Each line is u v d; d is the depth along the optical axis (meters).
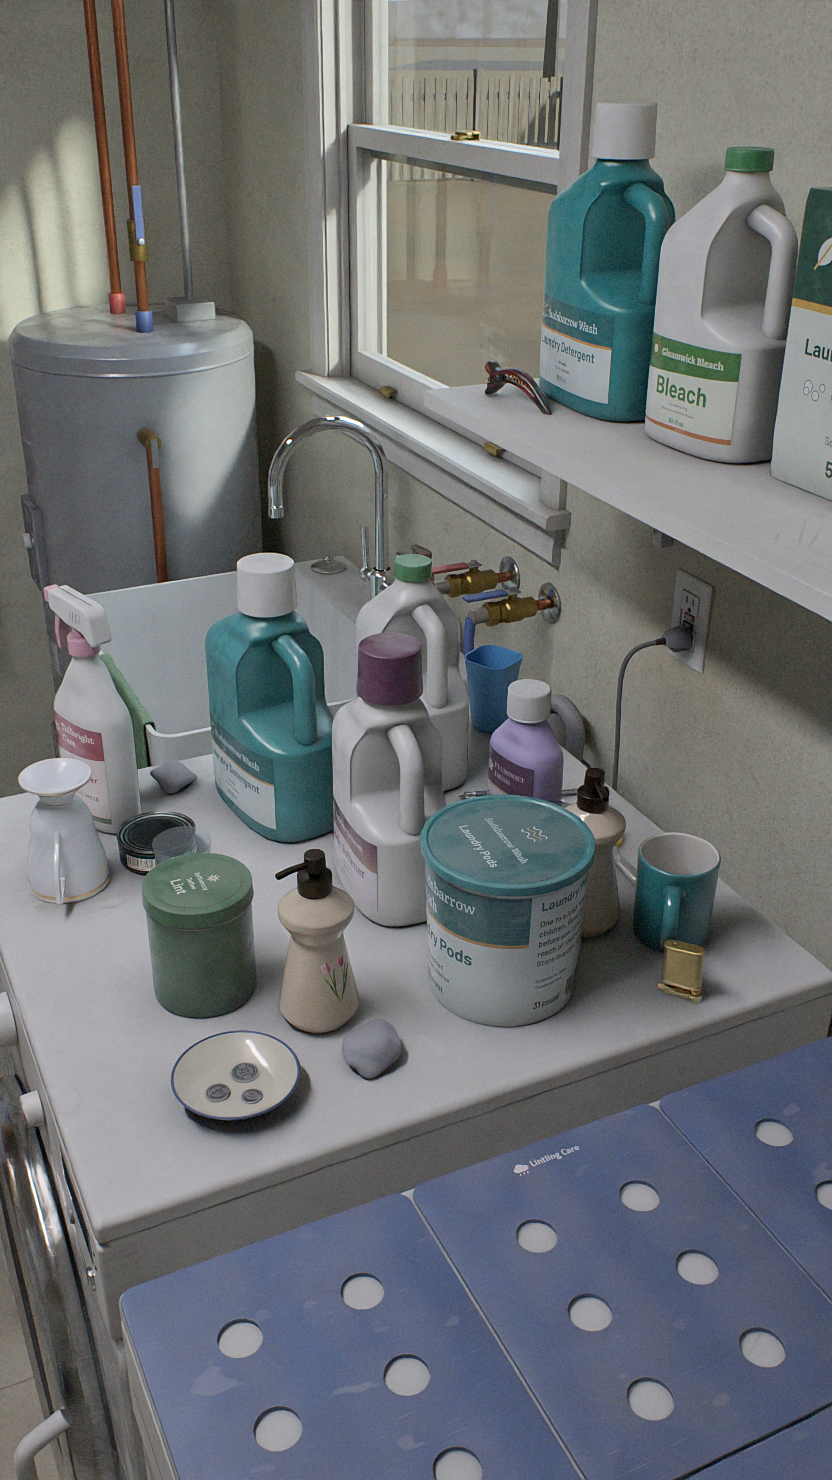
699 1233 1.013
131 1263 1.053
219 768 1.553
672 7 1.464
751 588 1.539
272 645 1.442
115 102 2.725
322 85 2.329
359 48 2.324
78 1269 1.285
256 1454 0.855
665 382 1.302
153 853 1.422
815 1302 0.959
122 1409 1.154
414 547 2.157
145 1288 0.966
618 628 1.813
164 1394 0.892
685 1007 1.252
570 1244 1.004
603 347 1.378
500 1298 0.961
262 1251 0.996
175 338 2.484
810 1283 0.974
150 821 1.482
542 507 1.883
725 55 1.404
